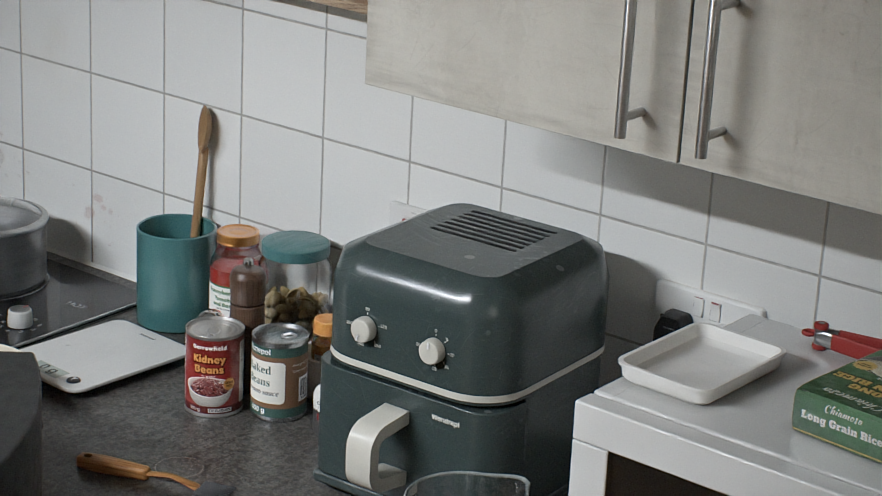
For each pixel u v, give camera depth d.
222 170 2.943
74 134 3.119
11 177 3.232
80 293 3.032
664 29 2.053
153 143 3.018
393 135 2.731
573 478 2.146
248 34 2.850
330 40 2.761
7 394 2.002
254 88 2.867
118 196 3.091
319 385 2.623
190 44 2.924
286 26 2.804
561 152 2.569
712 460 2.029
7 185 3.243
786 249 2.403
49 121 3.147
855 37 1.928
